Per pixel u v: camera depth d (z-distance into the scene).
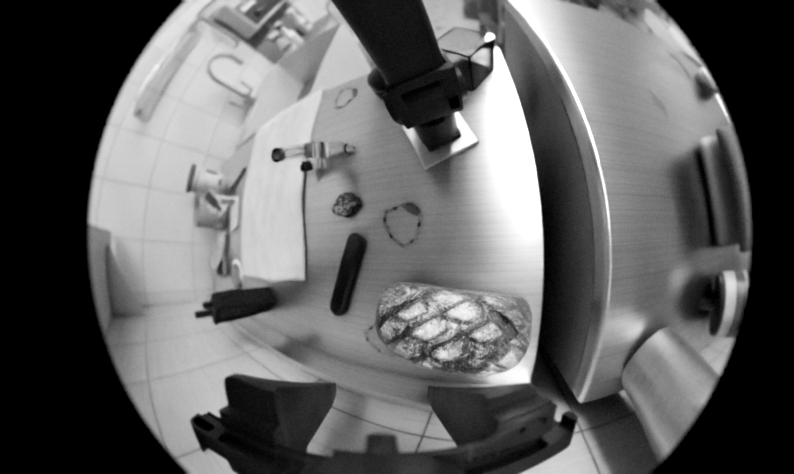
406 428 0.169
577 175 0.169
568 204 0.202
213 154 0.516
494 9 0.858
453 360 0.158
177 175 0.356
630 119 0.111
